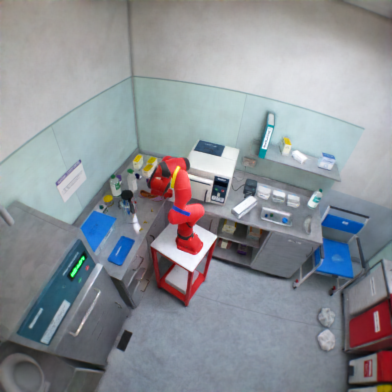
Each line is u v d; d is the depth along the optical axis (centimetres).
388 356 133.2
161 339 198.9
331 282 248.2
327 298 233.3
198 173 186.4
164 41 160.3
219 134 209.5
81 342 110.4
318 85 147.6
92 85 145.8
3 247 88.0
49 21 88.8
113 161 209.3
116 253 164.8
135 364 179.2
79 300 104.3
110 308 144.5
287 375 175.2
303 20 118.8
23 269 82.3
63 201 153.8
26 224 98.9
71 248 96.0
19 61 83.7
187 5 134.7
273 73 154.2
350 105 147.7
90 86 144.1
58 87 116.4
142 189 214.8
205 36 149.3
